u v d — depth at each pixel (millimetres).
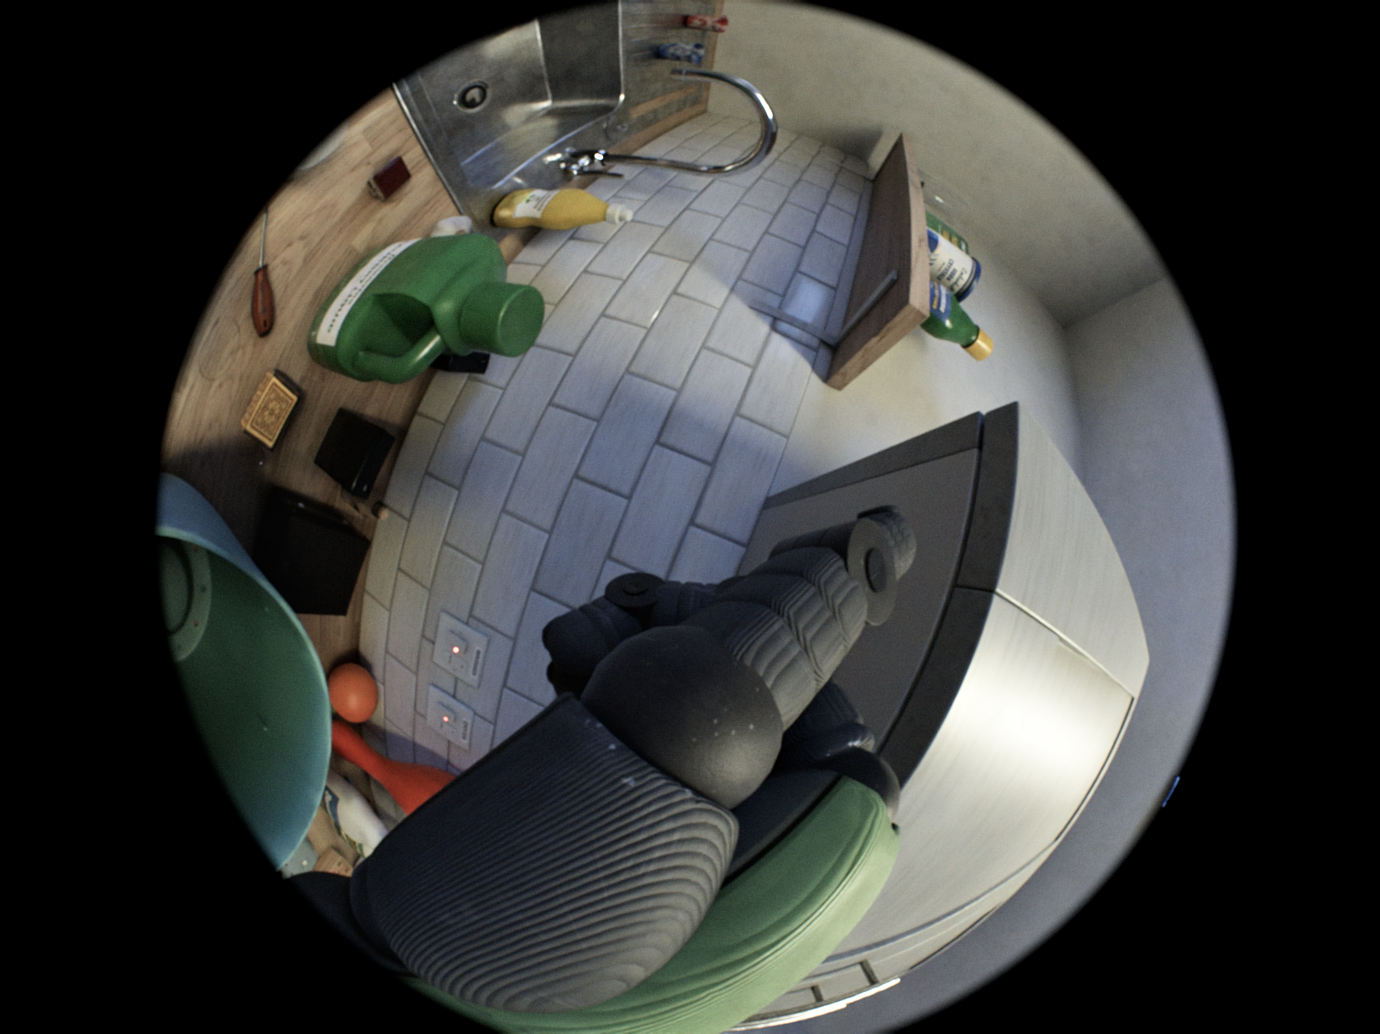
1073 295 361
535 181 279
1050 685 81
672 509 387
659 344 390
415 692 351
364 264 130
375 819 163
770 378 400
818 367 413
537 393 377
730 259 402
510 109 155
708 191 404
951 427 107
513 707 364
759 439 397
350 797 152
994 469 80
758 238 408
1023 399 458
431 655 355
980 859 80
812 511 237
